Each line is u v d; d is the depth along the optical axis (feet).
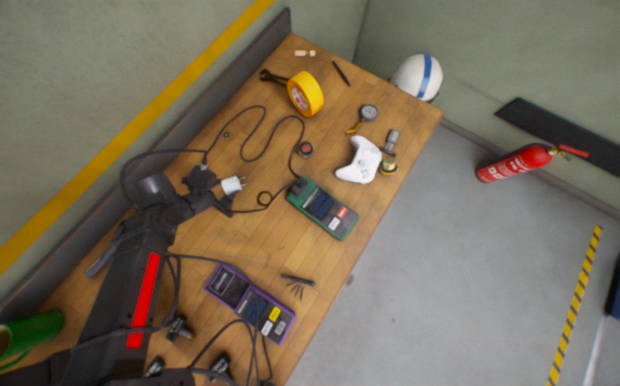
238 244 1.779
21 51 0.943
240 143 2.043
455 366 3.955
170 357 1.560
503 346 4.033
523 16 2.977
